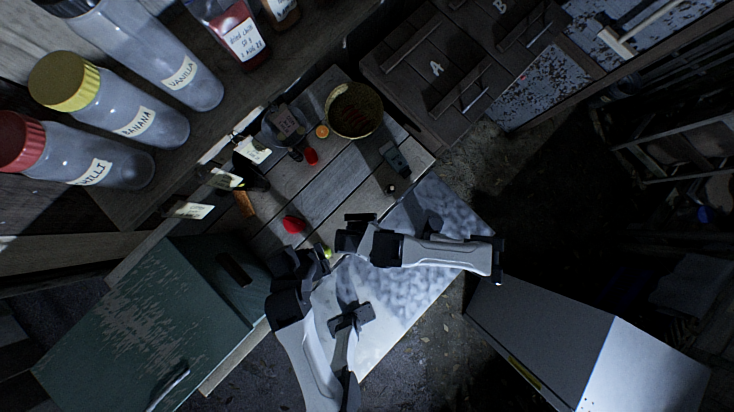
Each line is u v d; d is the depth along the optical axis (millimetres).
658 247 1410
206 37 421
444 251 392
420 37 817
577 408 721
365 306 806
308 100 820
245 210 759
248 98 411
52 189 477
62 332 1482
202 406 1457
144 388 460
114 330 470
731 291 1008
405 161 776
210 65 415
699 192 1475
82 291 1513
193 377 465
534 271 1614
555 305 976
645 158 1574
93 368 460
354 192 790
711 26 670
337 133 733
